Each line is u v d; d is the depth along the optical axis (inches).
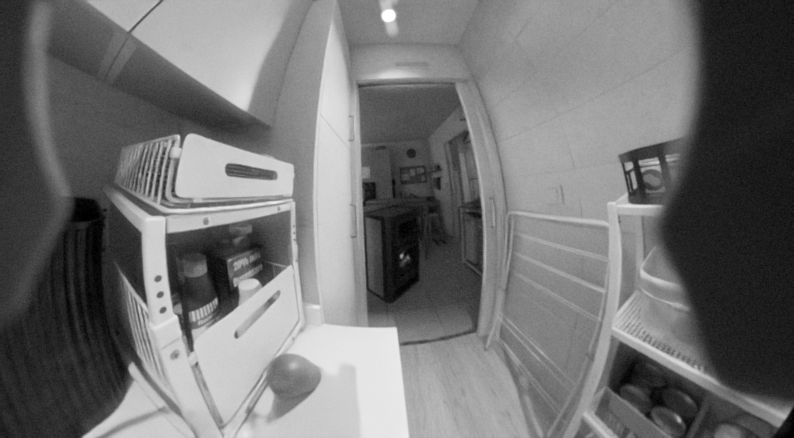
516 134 25.44
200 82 6.62
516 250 21.72
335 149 21.95
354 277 25.76
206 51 6.62
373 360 5.15
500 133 30.70
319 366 4.45
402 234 58.69
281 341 5.01
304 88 16.74
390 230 49.92
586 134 10.44
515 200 25.02
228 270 5.89
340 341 6.86
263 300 5.45
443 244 87.85
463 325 23.72
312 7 23.78
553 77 14.79
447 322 26.58
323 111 17.43
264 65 13.39
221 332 2.45
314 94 16.31
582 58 9.17
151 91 6.24
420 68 41.28
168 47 4.04
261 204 7.56
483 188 31.36
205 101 9.70
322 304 10.04
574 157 12.42
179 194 3.13
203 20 5.72
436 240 97.24
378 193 132.91
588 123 10.04
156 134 8.52
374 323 30.73
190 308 2.94
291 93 16.72
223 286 5.46
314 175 13.70
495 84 30.30
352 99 39.05
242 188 6.36
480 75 35.60
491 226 28.13
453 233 96.39
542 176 18.58
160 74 5.31
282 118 15.75
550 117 16.68
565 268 10.00
